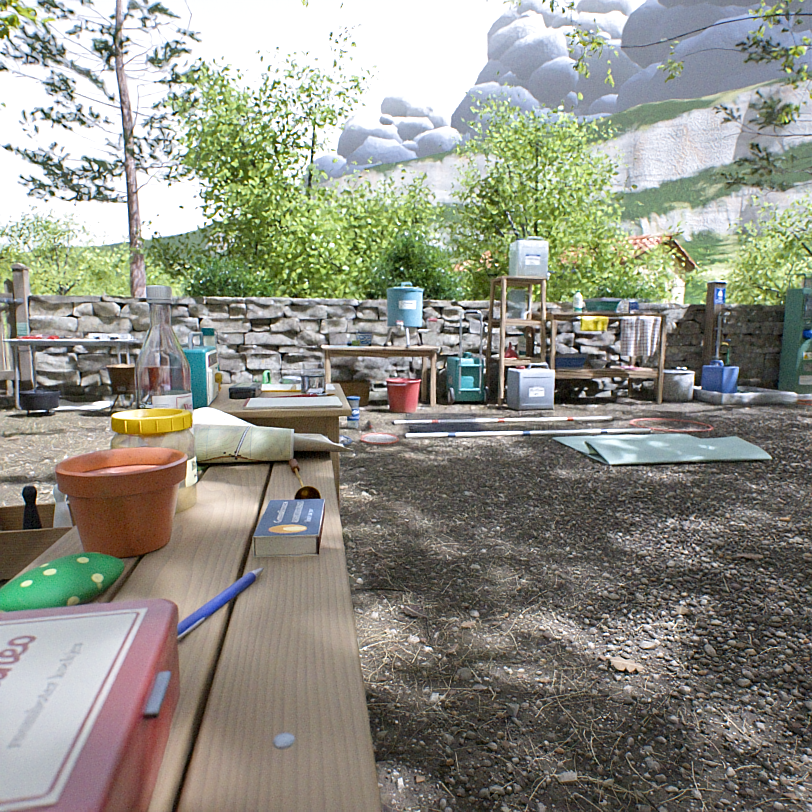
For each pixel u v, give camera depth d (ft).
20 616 1.072
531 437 11.899
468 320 18.114
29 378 16.205
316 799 0.920
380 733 3.217
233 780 0.957
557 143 26.649
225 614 1.527
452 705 3.468
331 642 1.372
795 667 3.900
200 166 24.011
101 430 12.375
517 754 3.094
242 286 19.945
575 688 3.656
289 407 4.065
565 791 2.855
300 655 1.317
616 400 18.021
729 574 5.368
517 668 3.859
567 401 17.702
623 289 21.665
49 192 46.967
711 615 4.588
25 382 16.202
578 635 4.288
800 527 6.672
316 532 1.898
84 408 14.913
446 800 2.793
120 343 16.066
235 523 2.188
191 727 1.100
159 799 0.920
